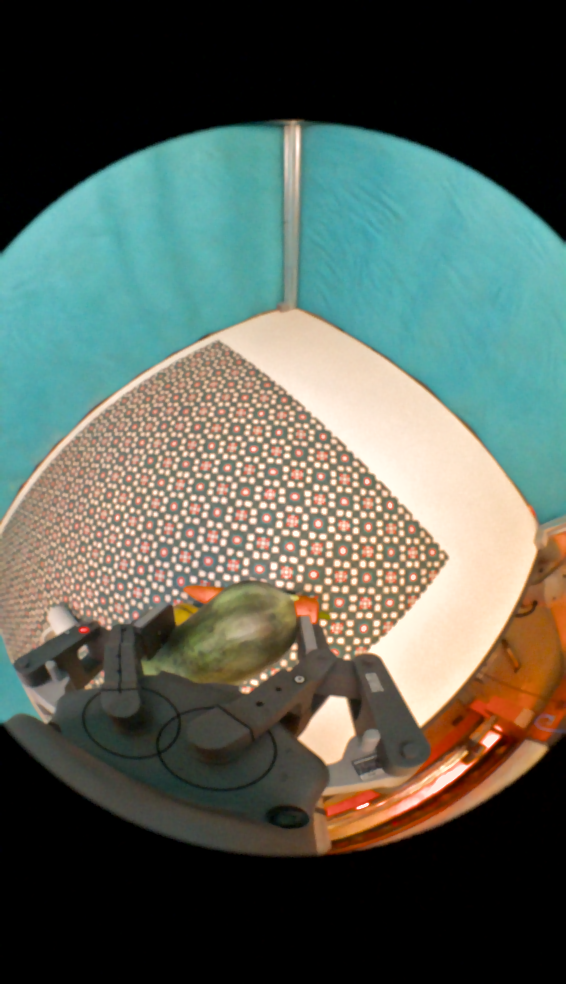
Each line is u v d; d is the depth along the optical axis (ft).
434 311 1.249
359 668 0.213
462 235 0.481
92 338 1.245
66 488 1.480
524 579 1.175
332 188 0.678
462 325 1.155
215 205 0.781
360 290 1.629
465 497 1.469
